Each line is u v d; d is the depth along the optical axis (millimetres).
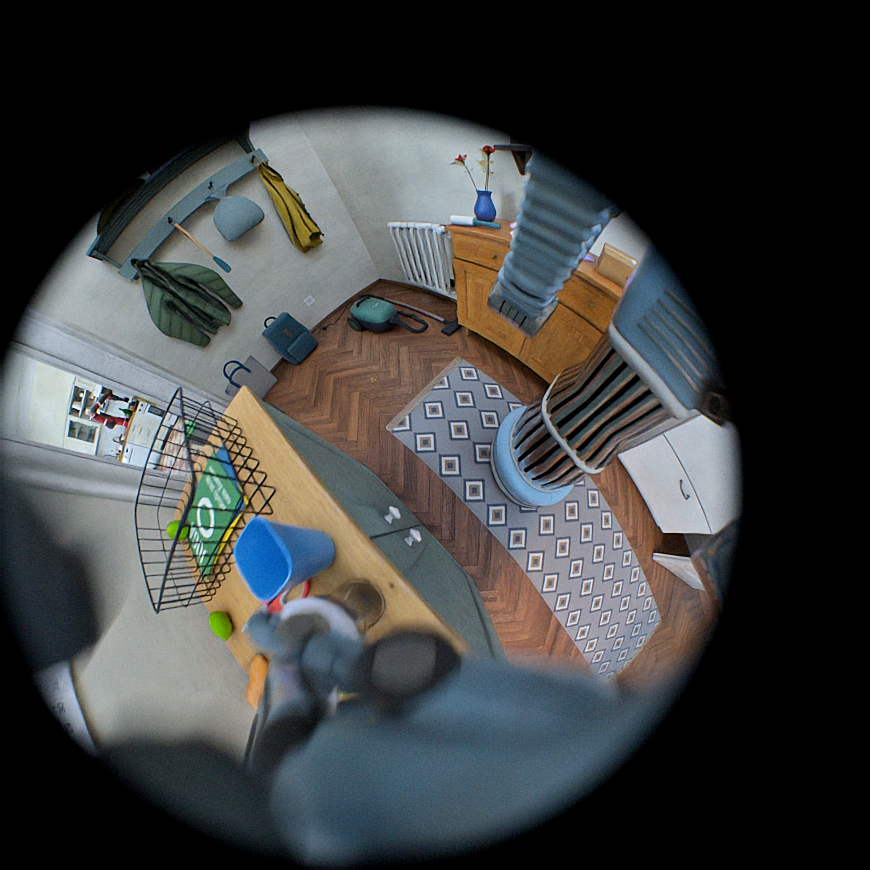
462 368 1082
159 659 171
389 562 237
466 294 711
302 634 51
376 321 1163
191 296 594
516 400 946
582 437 313
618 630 420
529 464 603
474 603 502
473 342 1072
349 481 512
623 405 158
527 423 544
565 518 772
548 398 396
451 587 446
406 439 1160
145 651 158
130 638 148
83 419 1093
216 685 221
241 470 328
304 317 1414
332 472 450
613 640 419
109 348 386
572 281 216
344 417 1321
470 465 1018
